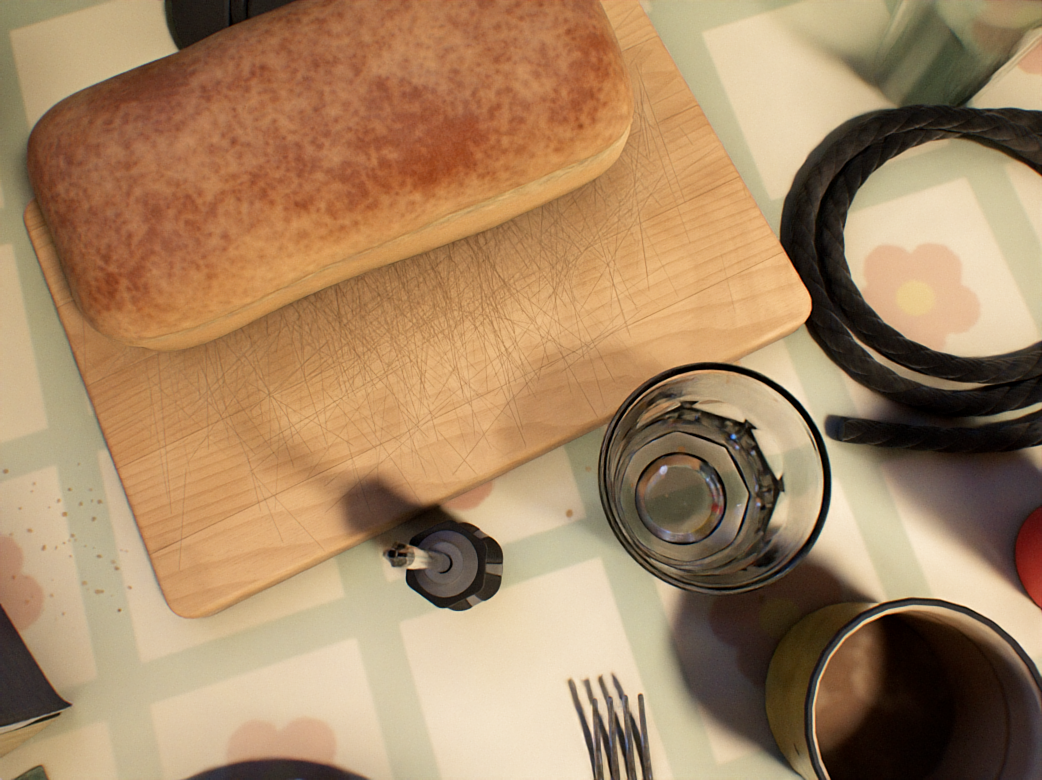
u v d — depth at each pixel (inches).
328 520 15.80
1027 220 17.53
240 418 16.26
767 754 15.50
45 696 15.66
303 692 15.93
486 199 14.38
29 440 17.09
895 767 15.24
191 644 16.18
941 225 17.56
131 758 15.77
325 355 16.48
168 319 13.59
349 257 14.26
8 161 18.41
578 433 16.18
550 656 15.95
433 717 15.78
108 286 13.19
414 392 16.28
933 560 16.14
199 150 13.23
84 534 16.67
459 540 12.52
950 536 16.23
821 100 18.24
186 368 16.49
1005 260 17.36
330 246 13.79
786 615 16.00
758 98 18.28
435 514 16.56
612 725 15.23
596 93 13.84
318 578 16.36
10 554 16.62
